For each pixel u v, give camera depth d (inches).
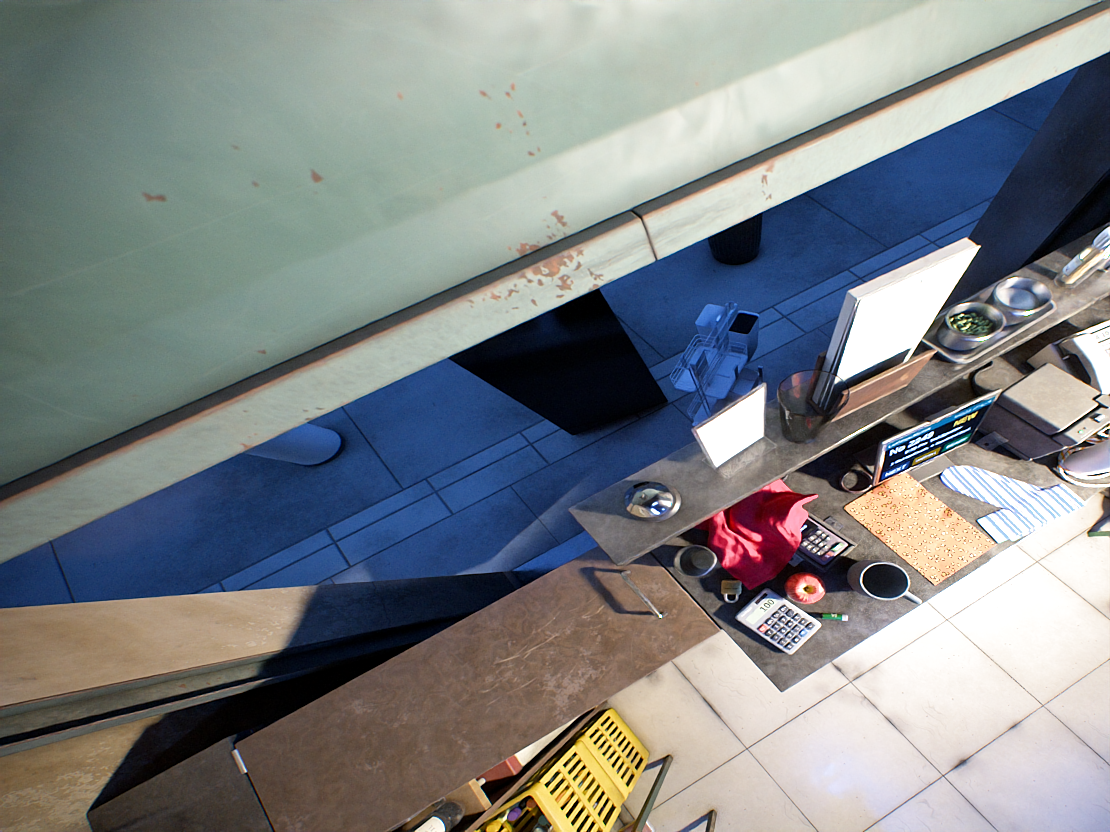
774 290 76.62
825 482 26.69
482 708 23.28
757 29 8.36
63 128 5.30
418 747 22.78
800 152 10.98
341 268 8.38
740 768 52.33
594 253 10.47
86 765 23.74
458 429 70.06
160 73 5.32
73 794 22.66
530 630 24.53
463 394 72.28
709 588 24.86
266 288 8.05
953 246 11.82
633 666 23.64
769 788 51.50
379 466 68.45
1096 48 13.38
